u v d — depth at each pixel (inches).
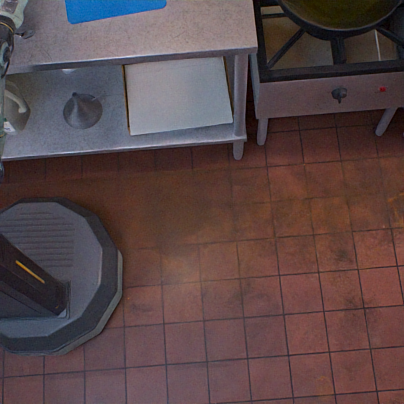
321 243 101.30
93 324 90.64
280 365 95.51
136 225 103.23
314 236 101.70
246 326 97.53
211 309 98.54
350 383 94.34
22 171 106.95
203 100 96.86
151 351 96.82
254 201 103.85
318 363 95.42
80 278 90.29
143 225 103.19
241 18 73.82
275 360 95.77
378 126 104.36
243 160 106.22
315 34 88.43
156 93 97.88
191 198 104.39
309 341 96.49
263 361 95.78
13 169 107.12
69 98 100.50
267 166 105.80
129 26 73.99
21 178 106.55
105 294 91.13
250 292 99.18
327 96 90.41
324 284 99.19
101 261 91.11
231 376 95.24
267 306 98.40
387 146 106.14
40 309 82.54
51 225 92.91
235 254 101.20
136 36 73.53
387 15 80.79
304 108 93.42
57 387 95.59
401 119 107.62
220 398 94.29
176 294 99.48
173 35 73.40
